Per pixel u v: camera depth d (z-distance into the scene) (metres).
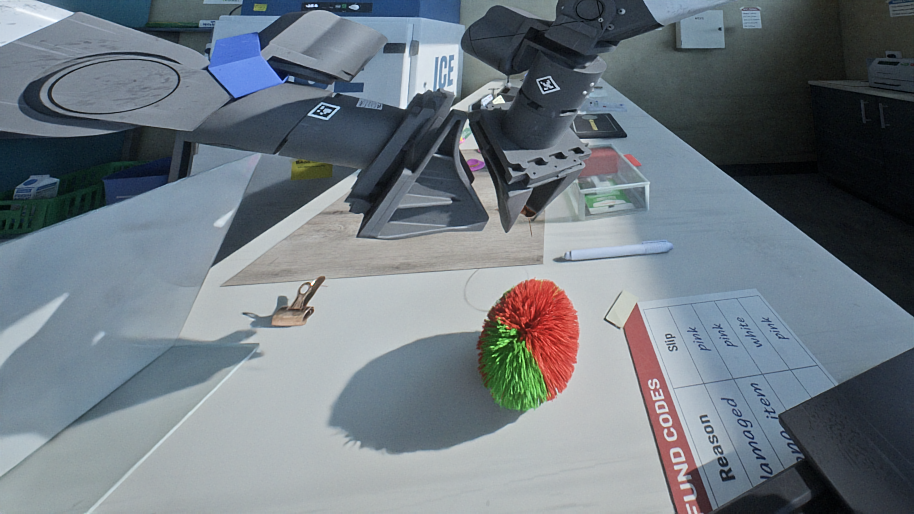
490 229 0.397
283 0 1.306
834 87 1.848
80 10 1.518
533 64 0.229
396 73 1.209
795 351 0.242
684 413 0.202
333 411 0.203
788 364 0.233
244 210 1.097
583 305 0.285
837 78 2.215
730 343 0.249
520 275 0.321
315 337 0.253
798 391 0.215
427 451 0.183
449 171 0.210
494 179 0.260
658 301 0.289
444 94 0.265
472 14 2.013
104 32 0.131
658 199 0.476
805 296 0.296
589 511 0.160
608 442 0.188
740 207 0.454
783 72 2.179
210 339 0.251
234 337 0.253
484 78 1.967
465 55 1.974
